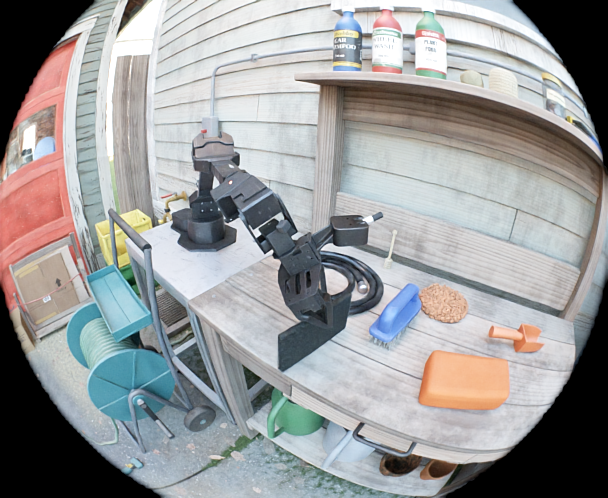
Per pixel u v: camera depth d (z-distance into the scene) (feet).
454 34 1.540
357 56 1.833
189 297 1.974
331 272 2.201
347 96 2.260
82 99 3.928
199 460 2.274
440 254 2.199
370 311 1.770
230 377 2.074
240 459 2.448
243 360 1.739
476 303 1.772
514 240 1.884
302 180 3.161
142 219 5.820
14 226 3.069
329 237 1.149
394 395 1.119
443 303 1.709
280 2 2.451
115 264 2.836
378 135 2.464
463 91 1.278
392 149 2.417
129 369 2.060
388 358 1.367
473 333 1.475
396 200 2.549
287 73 2.803
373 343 1.485
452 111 1.753
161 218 5.967
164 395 2.519
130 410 1.932
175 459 2.149
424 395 0.996
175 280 2.157
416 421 0.942
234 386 2.159
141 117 5.261
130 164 5.480
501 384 0.874
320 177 2.594
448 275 2.431
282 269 1.299
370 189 2.690
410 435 0.873
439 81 1.349
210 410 2.866
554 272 1.471
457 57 1.684
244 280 2.039
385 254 2.821
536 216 1.697
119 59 4.049
